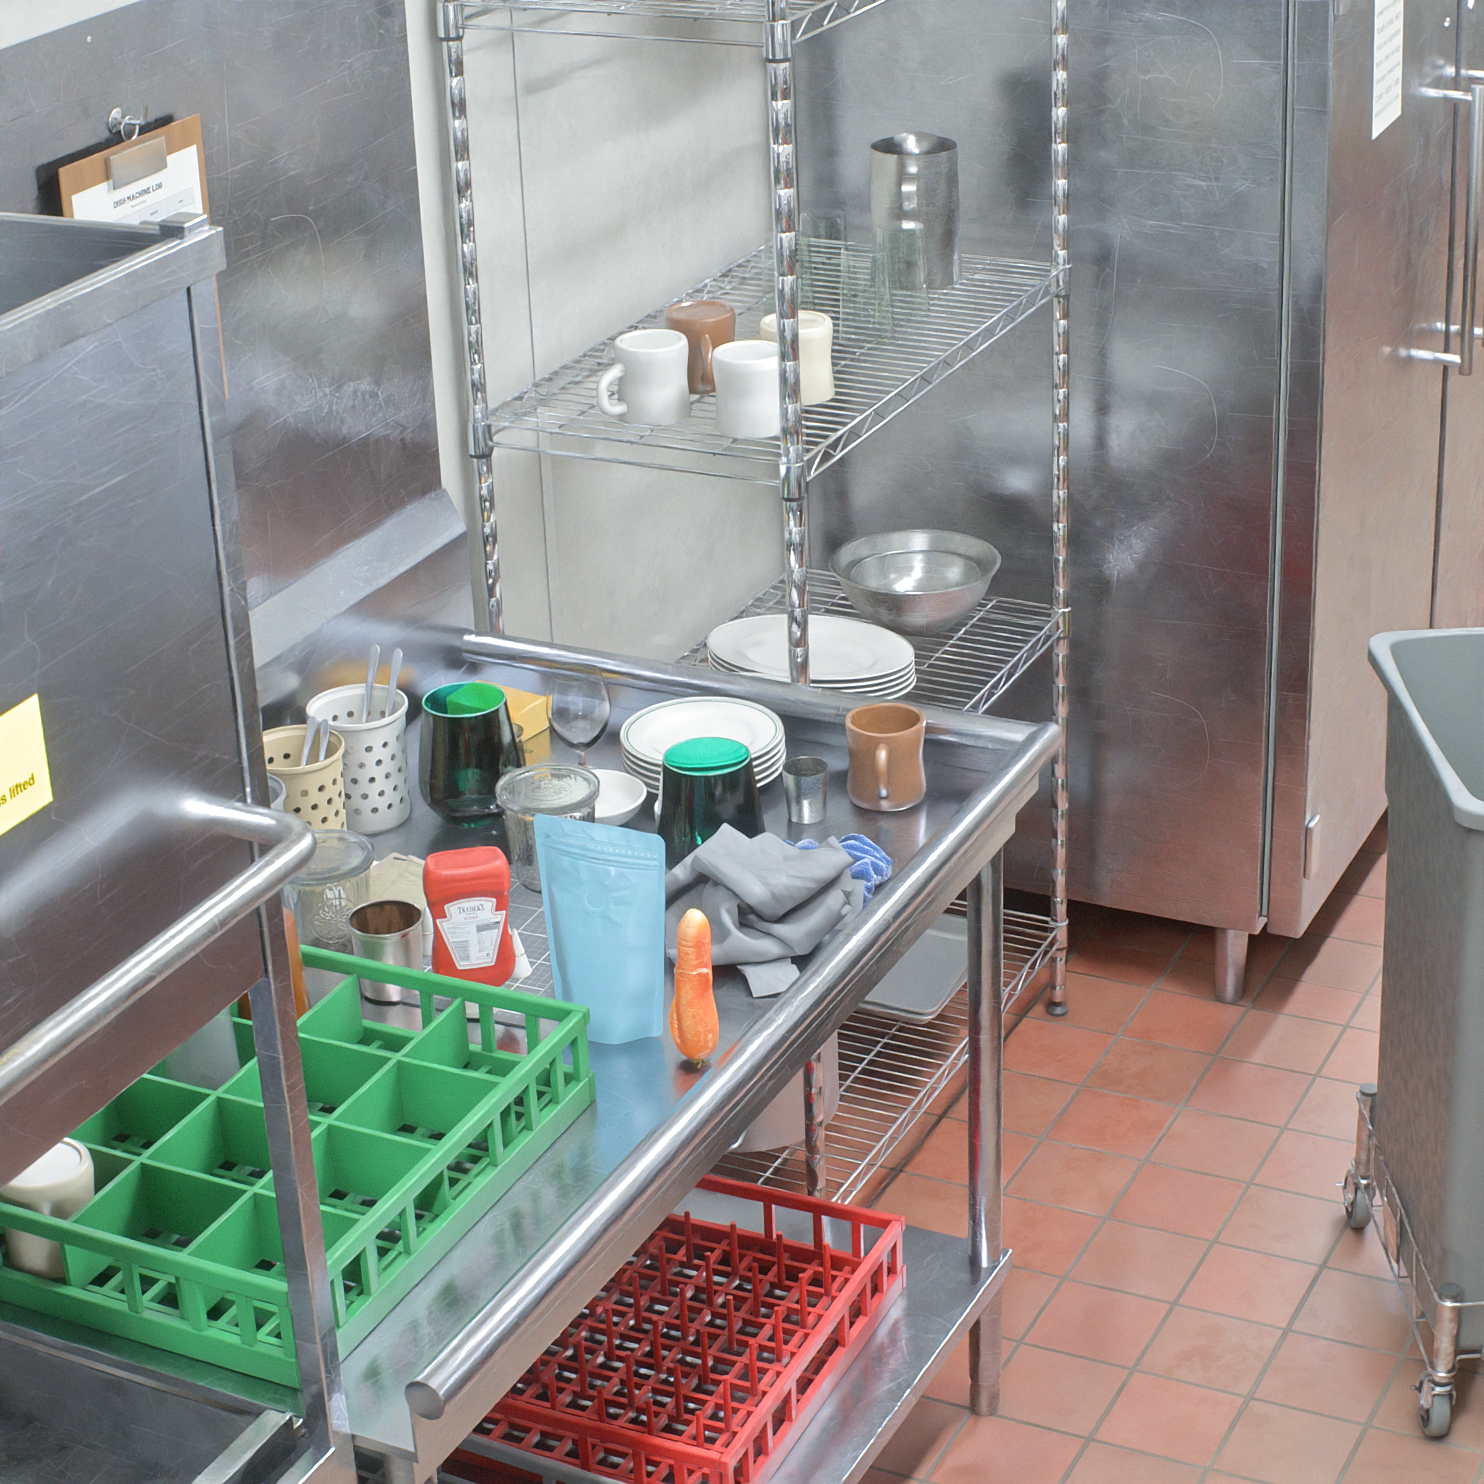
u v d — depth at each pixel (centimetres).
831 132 435.4
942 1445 374.2
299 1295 235.0
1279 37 400.0
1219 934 464.4
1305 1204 418.5
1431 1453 367.8
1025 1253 411.0
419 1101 280.0
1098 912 497.1
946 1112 444.1
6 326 182.7
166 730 206.1
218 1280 247.1
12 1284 259.2
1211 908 459.0
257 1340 249.4
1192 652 443.1
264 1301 260.0
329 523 346.5
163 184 305.3
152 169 302.1
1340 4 394.6
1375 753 478.7
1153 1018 465.9
